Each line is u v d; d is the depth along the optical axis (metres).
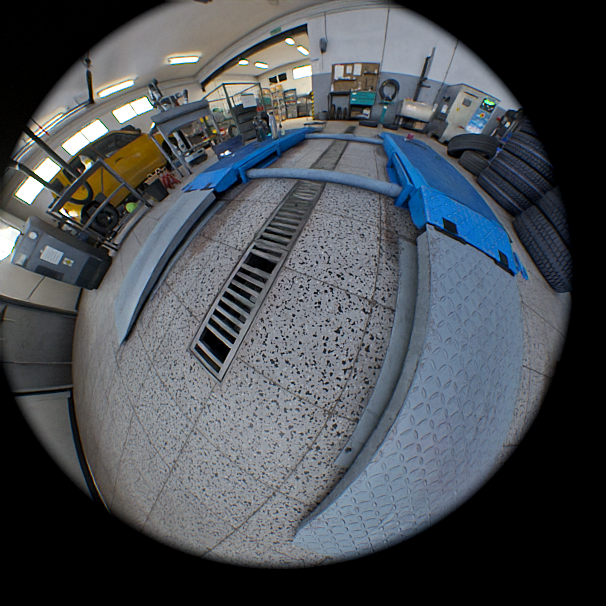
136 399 0.216
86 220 0.557
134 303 0.366
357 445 0.121
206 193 0.526
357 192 0.449
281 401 0.202
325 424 0.162
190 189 0.632
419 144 0.486
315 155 0.739
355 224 0.371
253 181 0.667
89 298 0.727
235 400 0.213
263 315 0.299
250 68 2.382
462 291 0.138
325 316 0.270
